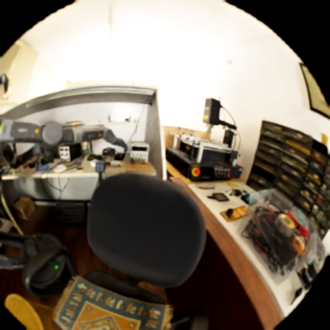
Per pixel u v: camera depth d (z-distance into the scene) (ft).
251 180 2.849
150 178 0.994
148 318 0.850
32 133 0.853
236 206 1.835
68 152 2.929
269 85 1.504
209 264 1.013
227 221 1.457
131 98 3.292
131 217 1.070
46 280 1.252
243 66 2.073
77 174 2.466
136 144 3.277
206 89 4.637
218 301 0.671
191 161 2.624
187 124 6.969
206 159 2.885
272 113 1.861
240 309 0.369
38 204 4.320
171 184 0.952
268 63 0.974
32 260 0.710
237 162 3.678
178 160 3.024
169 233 0.959
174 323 0.757
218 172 2.725
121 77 9.068
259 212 0.994
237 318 0.315
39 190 4.065
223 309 0.545
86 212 4.506
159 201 0.957
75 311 0.695
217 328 0.410
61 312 0.562
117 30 2.202
